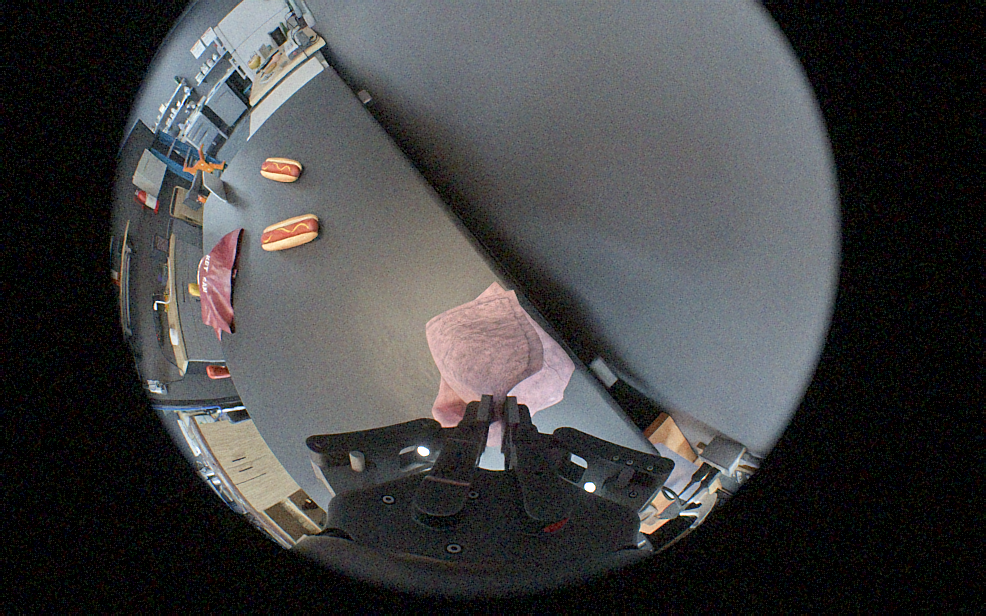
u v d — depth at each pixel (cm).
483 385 14.1
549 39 11.7
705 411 16.0
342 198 34.8
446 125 40.5
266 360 27.3
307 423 23.9
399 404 25.4
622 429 21.3
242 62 99.8
